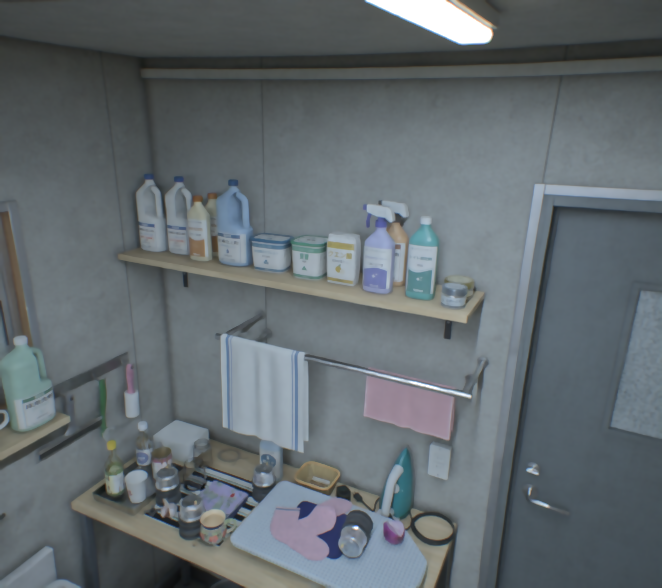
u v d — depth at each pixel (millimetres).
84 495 2045
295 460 2226
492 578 1954
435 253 1531
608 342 1637
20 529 1874
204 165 2006
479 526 1922
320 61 1695
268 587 1670
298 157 1823
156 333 2285
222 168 1974
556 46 1411
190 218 1880
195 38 1364
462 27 788
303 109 1766
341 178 1775
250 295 2085
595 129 1423
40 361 1716
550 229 1583
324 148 1772
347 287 1679
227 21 1078
